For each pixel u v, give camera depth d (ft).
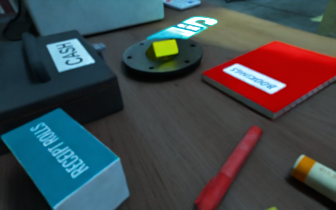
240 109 1.139
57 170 0.663
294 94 1.134
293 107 1.116
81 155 0.701
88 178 0.634
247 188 0.799
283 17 9.502
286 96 1.125
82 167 0.665
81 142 0.745
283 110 1.056
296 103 1.094
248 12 10.380
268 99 1.115
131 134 1.042
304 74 1.274
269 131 1.008
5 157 0.986
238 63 1.425
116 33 2.127
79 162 0.680
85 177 0.637
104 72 1.107
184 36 1.960
